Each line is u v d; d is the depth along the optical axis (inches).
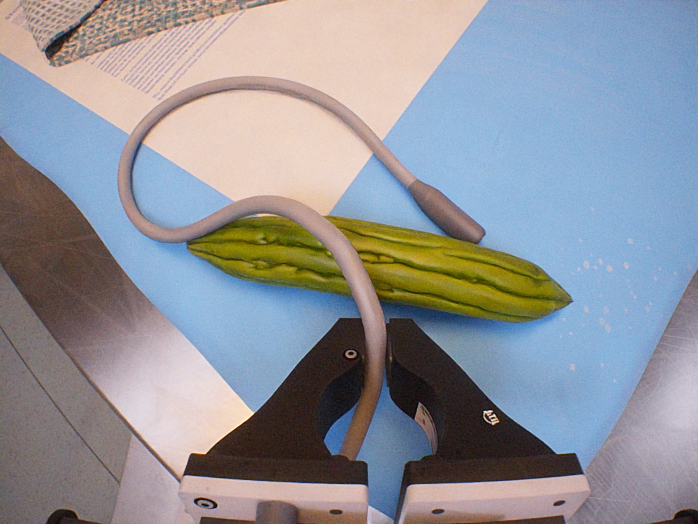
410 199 8.84
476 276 6.93
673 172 8.56
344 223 7.35
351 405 5.59
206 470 3.50
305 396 4.73
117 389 8.19
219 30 10.69
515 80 9.52
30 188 9.84
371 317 5.57
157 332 8.47
